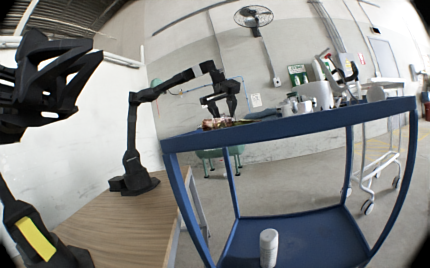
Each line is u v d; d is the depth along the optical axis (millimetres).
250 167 2126
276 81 1912
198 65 424
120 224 276
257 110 2134
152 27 2527
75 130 1187
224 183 1766
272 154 2150
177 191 294
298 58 1779
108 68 1742
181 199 294
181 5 2224
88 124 1395
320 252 292
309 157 1812
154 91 474
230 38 2072
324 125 171
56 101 73
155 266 151
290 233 477
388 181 480
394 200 286
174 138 272
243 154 2303
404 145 596
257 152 2225
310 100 259
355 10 980
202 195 1546
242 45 2034
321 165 1431
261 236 343
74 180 1047
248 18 1527
